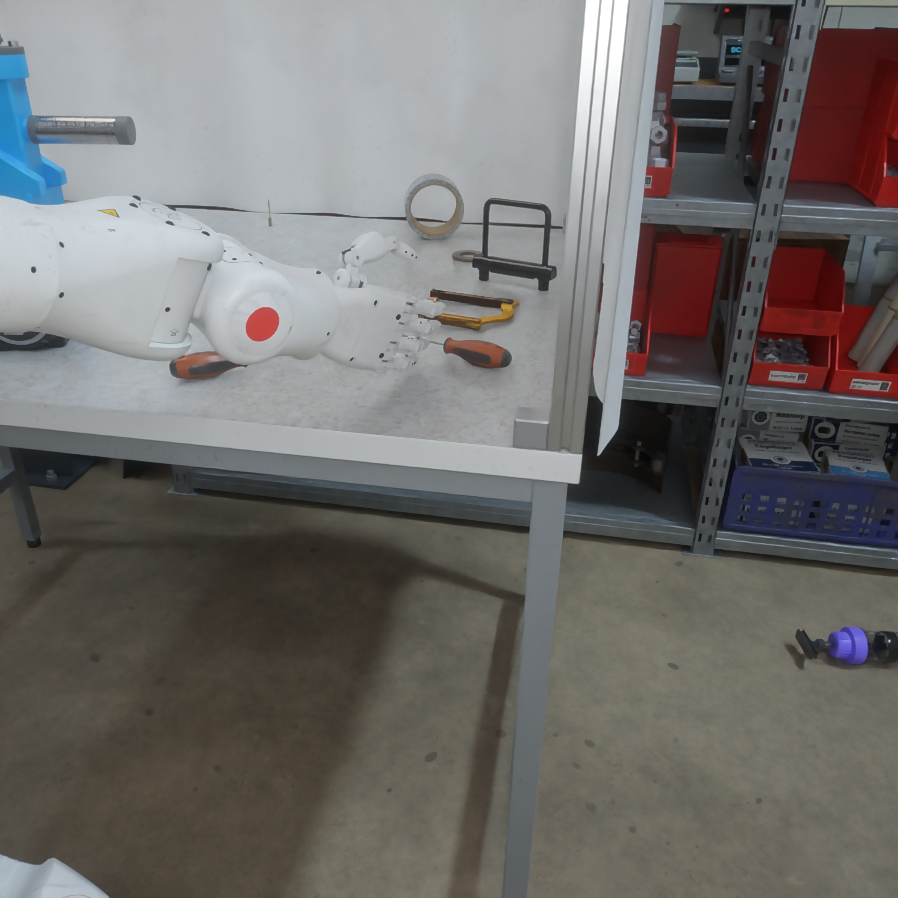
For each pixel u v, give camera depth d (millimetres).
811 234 2305
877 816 1315
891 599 1801
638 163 599
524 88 1333
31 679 1557
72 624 1695
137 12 1389
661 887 1205
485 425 746
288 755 1407
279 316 629
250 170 1458
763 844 1269
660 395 1772
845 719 1494
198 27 1376
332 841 1264
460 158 1390
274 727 1461
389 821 1296
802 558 1891
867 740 1452
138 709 1494
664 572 1876
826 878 1220
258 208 1487
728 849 1261
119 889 1192
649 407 2196
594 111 579
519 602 1776
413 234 1360
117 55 1421
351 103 1382
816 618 1741
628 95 702
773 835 1283
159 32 1398
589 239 621
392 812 1311
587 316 642
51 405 777
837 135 1702
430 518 2061
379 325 749
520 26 1291
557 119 1342
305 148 1441
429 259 1228
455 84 1337
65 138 1000
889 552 1842
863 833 1288
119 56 1422
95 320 527
